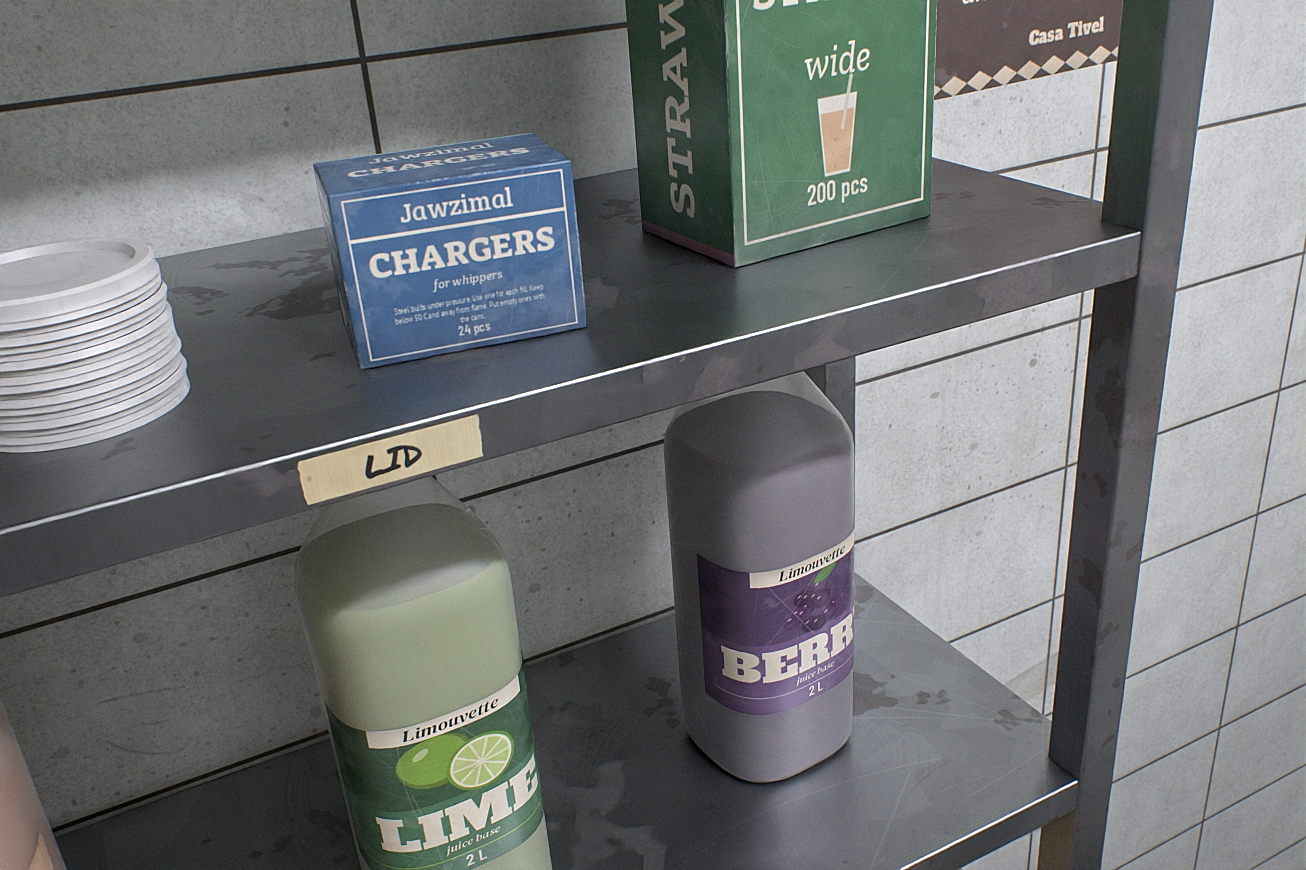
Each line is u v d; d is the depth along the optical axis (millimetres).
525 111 747
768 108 561
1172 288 619
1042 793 744
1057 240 591
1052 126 960
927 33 597
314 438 438
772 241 590
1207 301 1133
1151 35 561
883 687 848
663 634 923
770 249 591
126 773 782
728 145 558
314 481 434
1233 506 1280
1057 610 1198
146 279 454
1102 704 729
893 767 774
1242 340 1181
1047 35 922
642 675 878
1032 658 1208
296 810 774
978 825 724
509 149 514
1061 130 966
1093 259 586
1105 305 630
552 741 819
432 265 487
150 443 443
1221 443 1227
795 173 583
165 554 741
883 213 623
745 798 757
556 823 748
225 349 528
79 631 733
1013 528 1119
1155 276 610
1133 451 653
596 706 850
